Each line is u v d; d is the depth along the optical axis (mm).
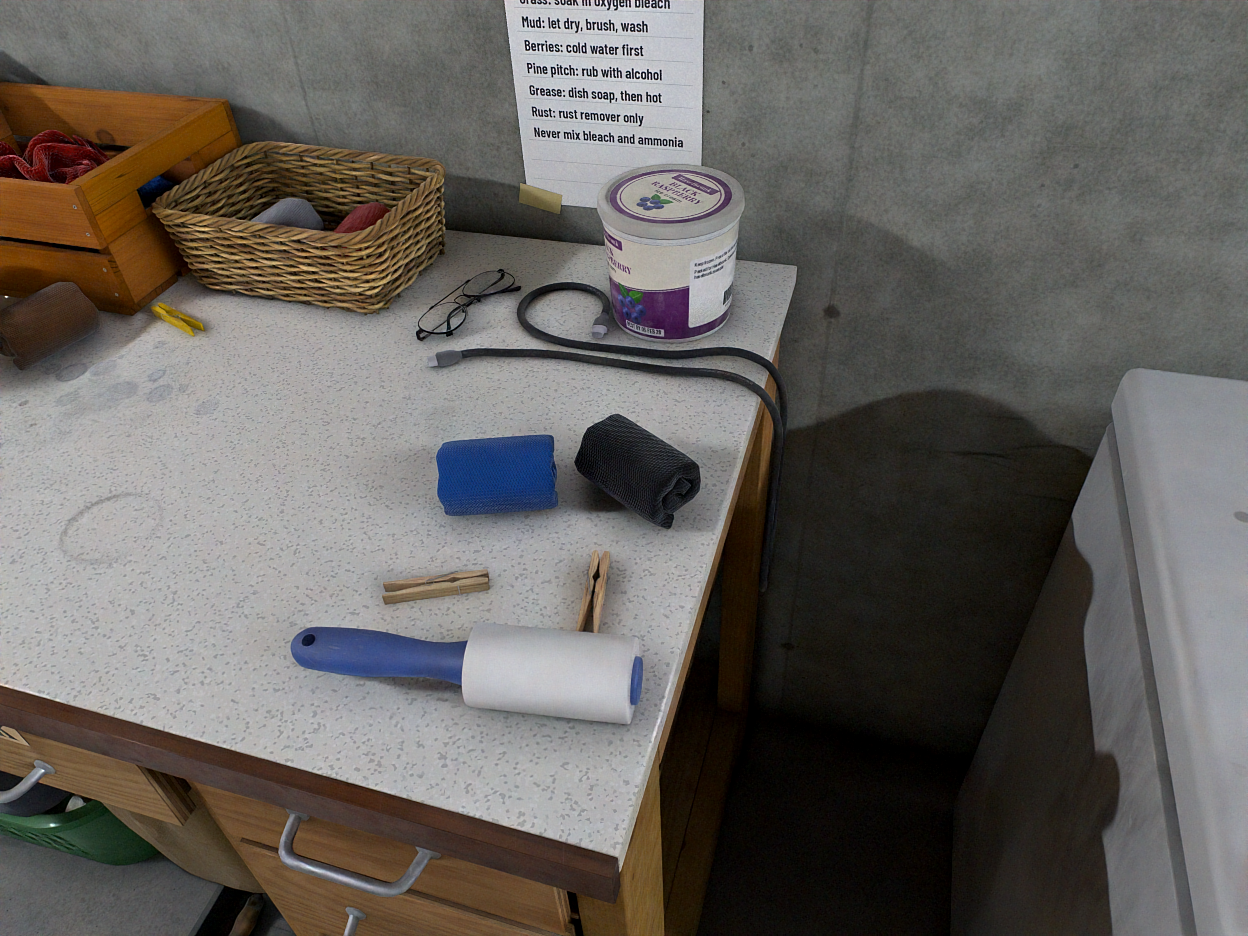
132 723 570
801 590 1316
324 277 895
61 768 714
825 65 838
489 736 551
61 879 1397
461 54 934
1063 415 1003
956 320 967
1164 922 562
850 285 976
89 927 1340
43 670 604
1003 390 1005
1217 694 582
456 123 988
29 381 863
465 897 636
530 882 583
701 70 872
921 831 1388
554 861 491
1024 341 959
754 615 1294
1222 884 501
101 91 1060
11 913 1361
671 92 895
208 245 921
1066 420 1006
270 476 742
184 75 1049
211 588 652
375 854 633
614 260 826
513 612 622
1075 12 754
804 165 905
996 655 1285
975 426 1046
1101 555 823
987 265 917
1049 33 769
